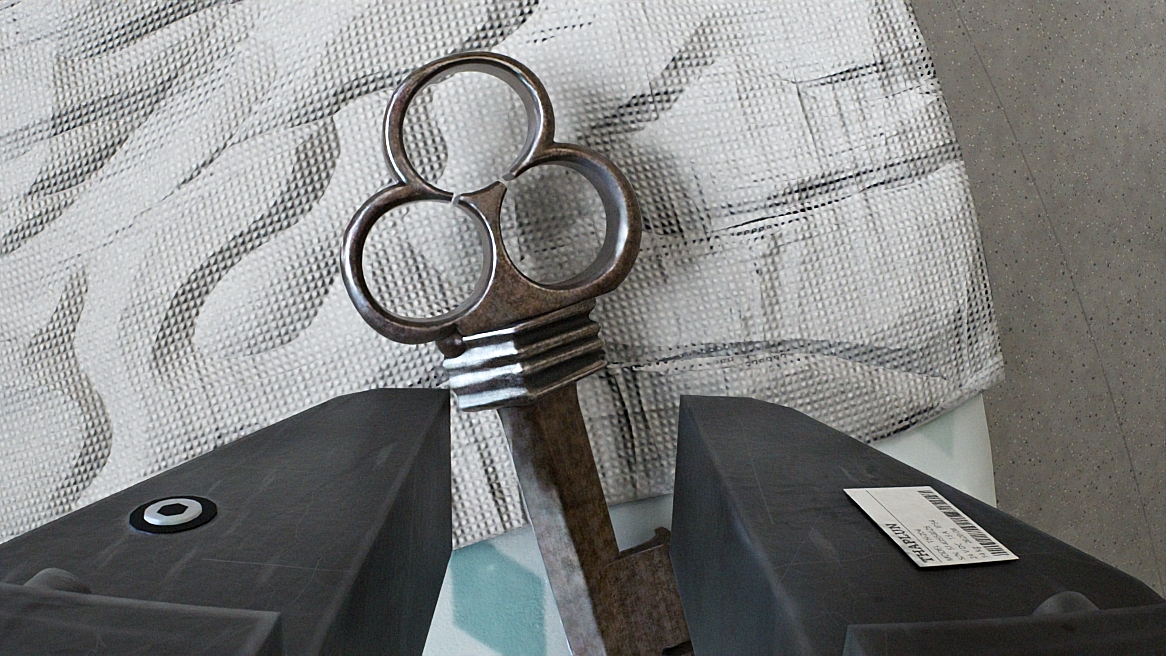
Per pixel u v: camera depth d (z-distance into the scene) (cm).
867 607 5.8
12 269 13.4
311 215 13.9
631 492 14.7
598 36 13.9
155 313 13.7
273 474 8.1
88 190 13.4
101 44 13.3
